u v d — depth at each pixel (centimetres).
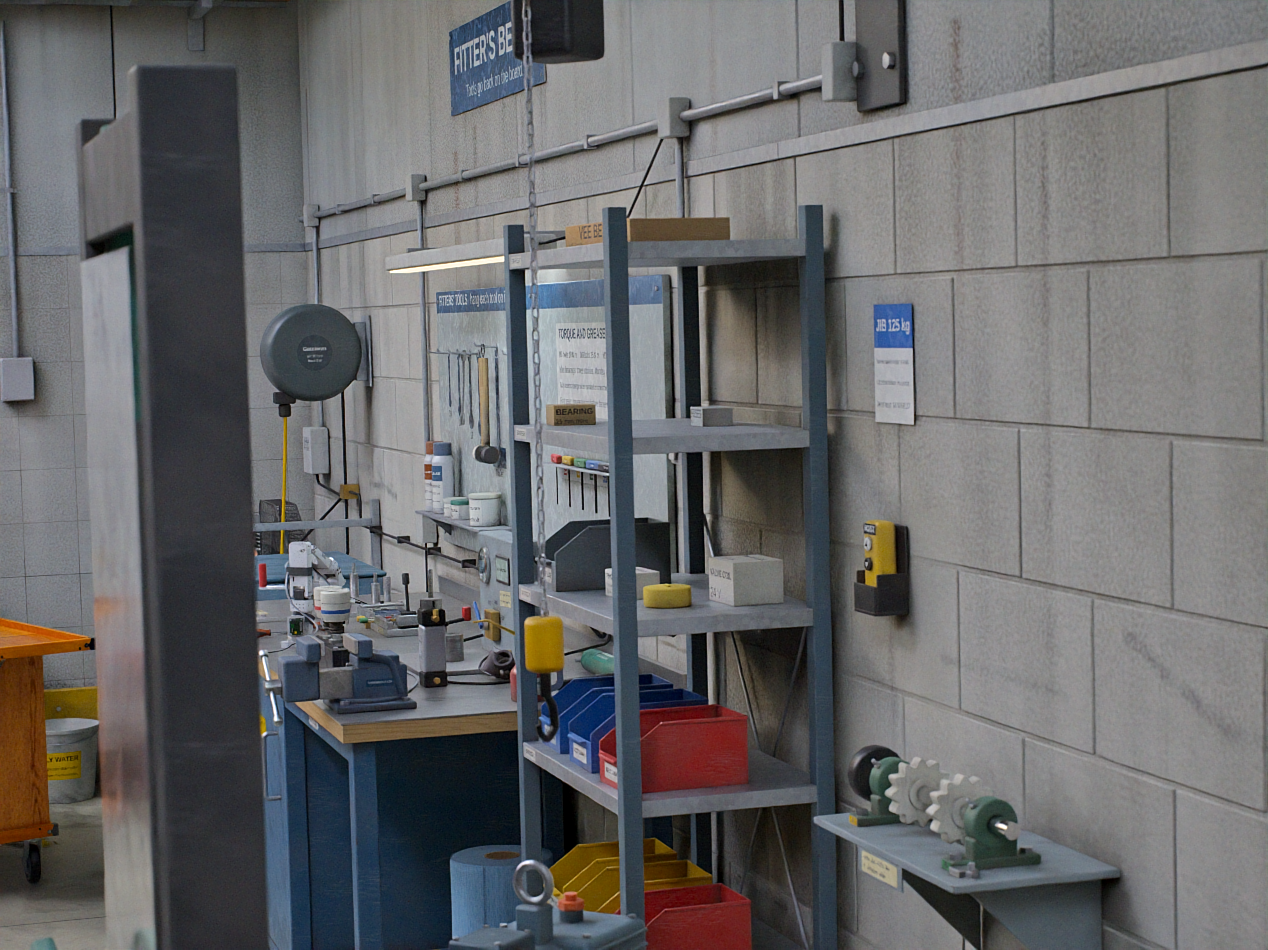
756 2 466.9
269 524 818.0
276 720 505.2
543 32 333.5
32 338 914.1
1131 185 333.5
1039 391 362.2
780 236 460.3
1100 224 342.3
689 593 446.8
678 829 536.6
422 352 746.0
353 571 715.8
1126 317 336.4
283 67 936.9
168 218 205.9
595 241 464.3
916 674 409.5
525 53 330.9
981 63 375.8
